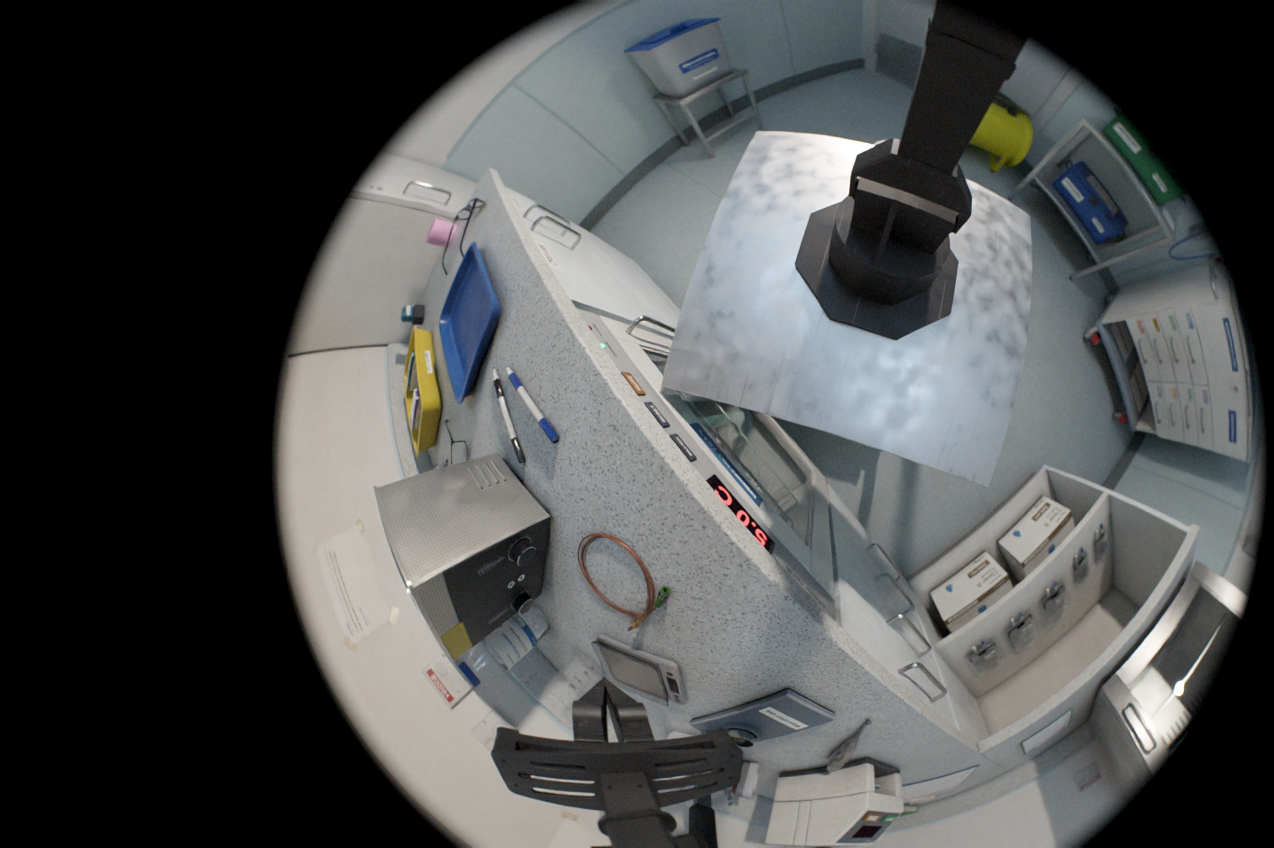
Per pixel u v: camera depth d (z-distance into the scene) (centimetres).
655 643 27.7
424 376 25.0
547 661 36.9
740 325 32.9
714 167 88.3
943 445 31.7
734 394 34.8
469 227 21.2
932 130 6.8
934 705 36.2
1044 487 83.3
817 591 35.1
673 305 92.7
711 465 35.5
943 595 92.4
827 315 31.0
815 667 24.6
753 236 30.0
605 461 23.4
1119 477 74.0
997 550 92.3
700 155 86.8
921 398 31.1
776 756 31.5
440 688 13.3
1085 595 52.9
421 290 26.4
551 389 23.1
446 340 24.2
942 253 20.0
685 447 32.3
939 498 105.5
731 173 88.4
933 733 25.6
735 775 10.4
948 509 105.6
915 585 101.3
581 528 25.8
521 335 22.7
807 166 26.0
